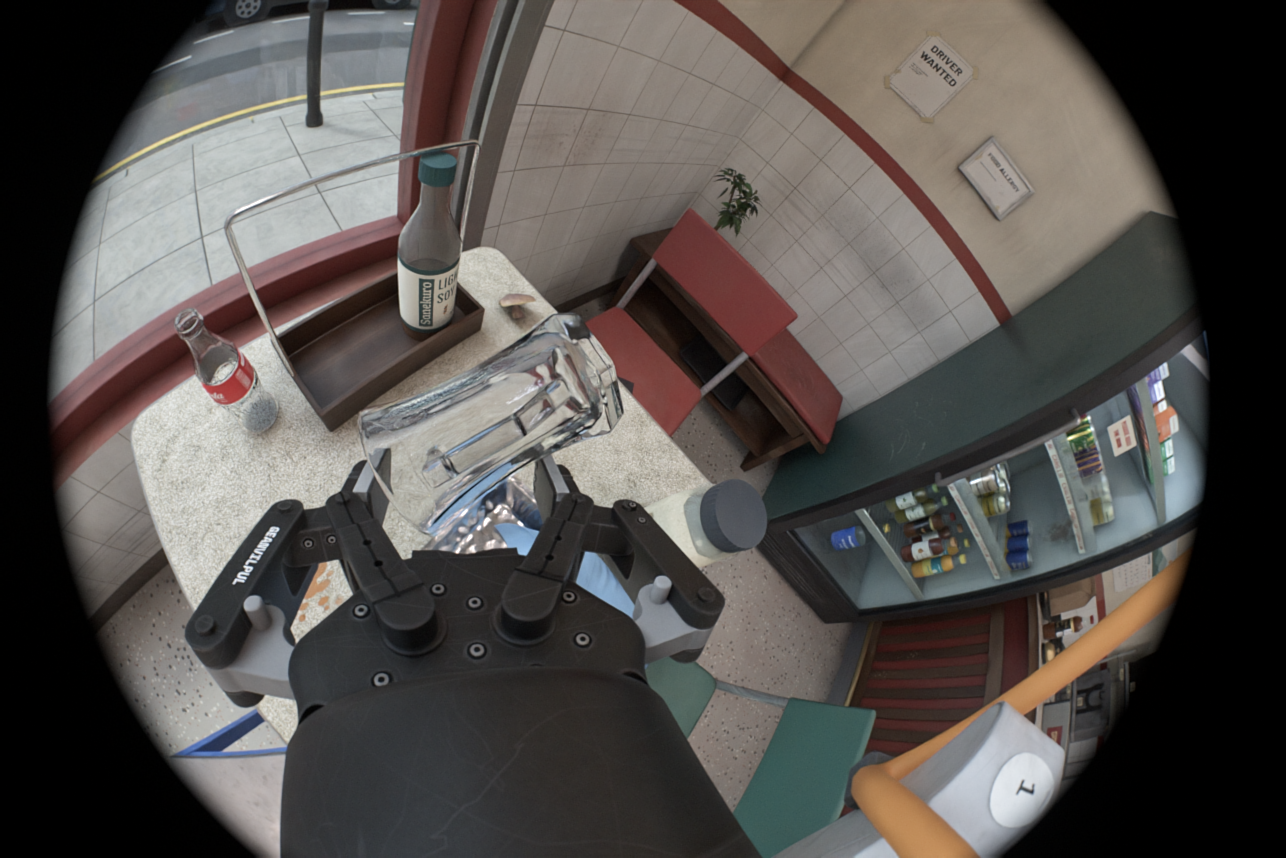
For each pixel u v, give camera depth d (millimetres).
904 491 873
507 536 364
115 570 287
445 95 443
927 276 1039
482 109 453
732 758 959
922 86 702
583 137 704
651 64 608
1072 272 650
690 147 1054
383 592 61
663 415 904
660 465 509
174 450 213
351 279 596
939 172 831
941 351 1127
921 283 1066
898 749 776
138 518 342
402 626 55
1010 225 750
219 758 154
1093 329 482
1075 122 402
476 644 64
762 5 570
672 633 86
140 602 368
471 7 327
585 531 116
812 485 1286
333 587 262
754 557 1429
